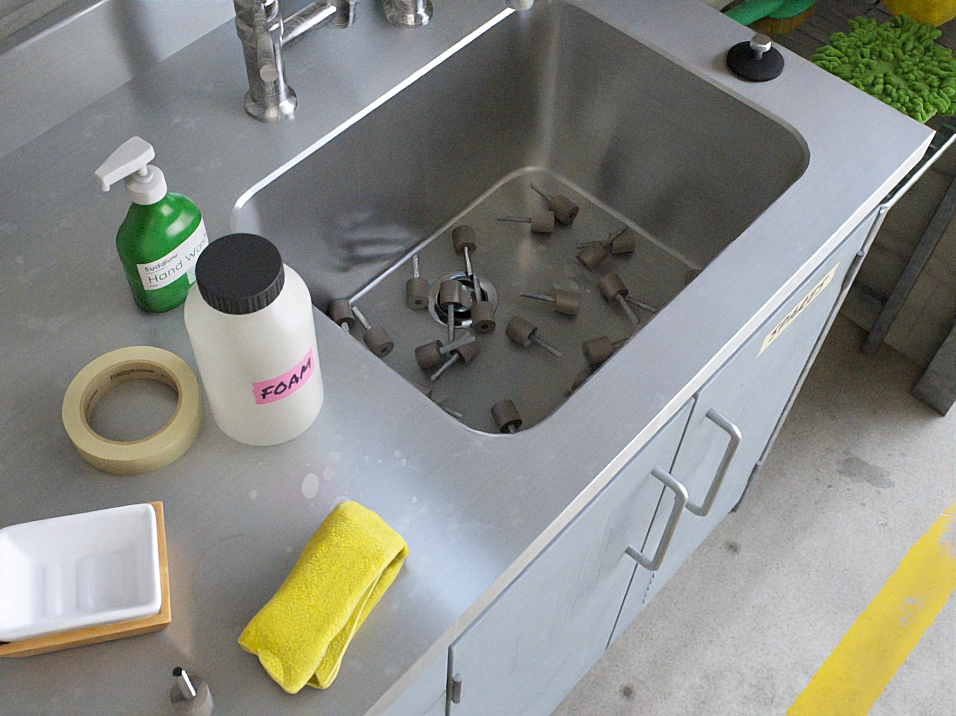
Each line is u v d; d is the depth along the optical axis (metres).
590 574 1.194
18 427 0.911
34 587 0.809
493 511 0.876
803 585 1.819
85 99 1.118
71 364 0.947
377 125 1.157
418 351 1.238
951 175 1.773
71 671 0.798
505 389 1.242
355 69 1.162
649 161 1.298
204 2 1.162
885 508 1.901
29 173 1.071
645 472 1.100
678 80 1.195
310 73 1.158
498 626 1.007
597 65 1.267
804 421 1.997
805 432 1.984
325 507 0.875
